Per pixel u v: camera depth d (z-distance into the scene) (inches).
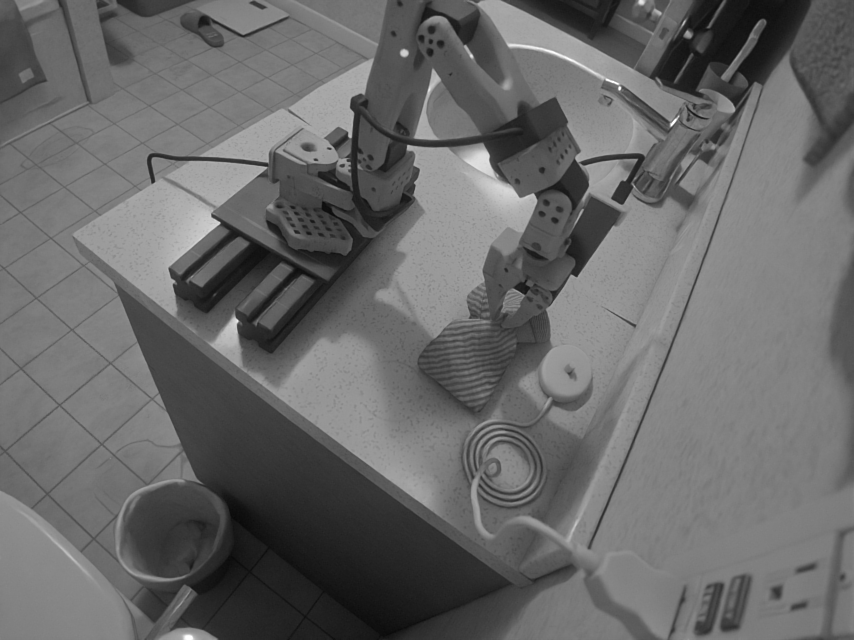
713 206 24.48
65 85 66.98
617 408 17.60
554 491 18.40
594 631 10.67
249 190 20.93
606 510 14.78
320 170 18.79
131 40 81.94
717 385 12.89
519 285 17.28
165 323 21.17
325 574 37.83
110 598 25.58
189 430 31.80
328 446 18.57
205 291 18.46
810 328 10.07
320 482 23.11
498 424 19.45
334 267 19.64
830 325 9.39
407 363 20.10
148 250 20.44
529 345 21.84
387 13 12.98
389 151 16.54
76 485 44.05
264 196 20.91
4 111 61.45
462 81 12.99
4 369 48.15
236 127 74.87
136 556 36.17
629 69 38.94
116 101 72.84
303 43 91.22
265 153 25.00
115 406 48.81
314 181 18.80
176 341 21.85
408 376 19.79
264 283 18.84
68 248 57.42
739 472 9.40
